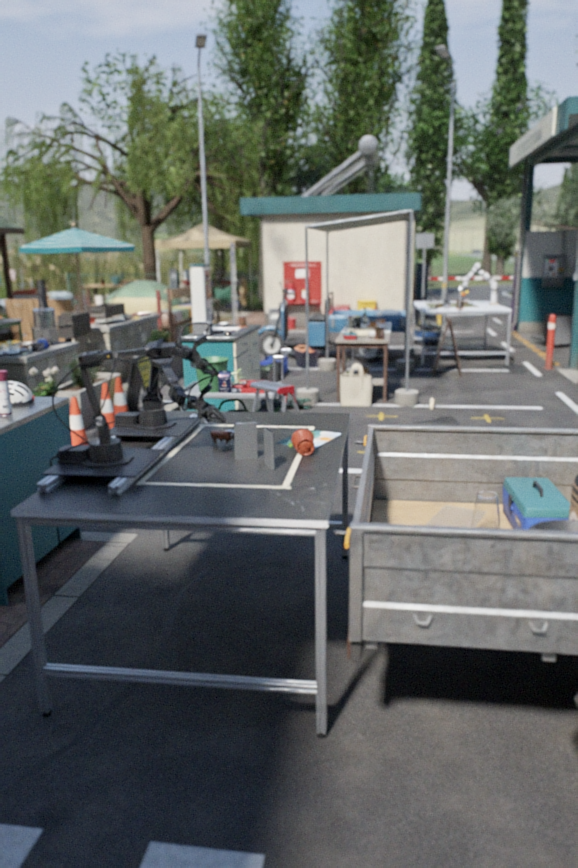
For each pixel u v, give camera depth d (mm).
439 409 7740
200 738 2560
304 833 2134
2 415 3709
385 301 15977
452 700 2751
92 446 2812
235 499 2535
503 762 2415
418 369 10332
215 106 21687
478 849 2067
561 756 2438
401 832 2132
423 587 2192
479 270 11301
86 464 2798
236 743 2531
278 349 11685
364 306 15618
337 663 3010
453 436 3341
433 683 2860
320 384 9307
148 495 2593
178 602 3557
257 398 5269
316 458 3019
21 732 2609
